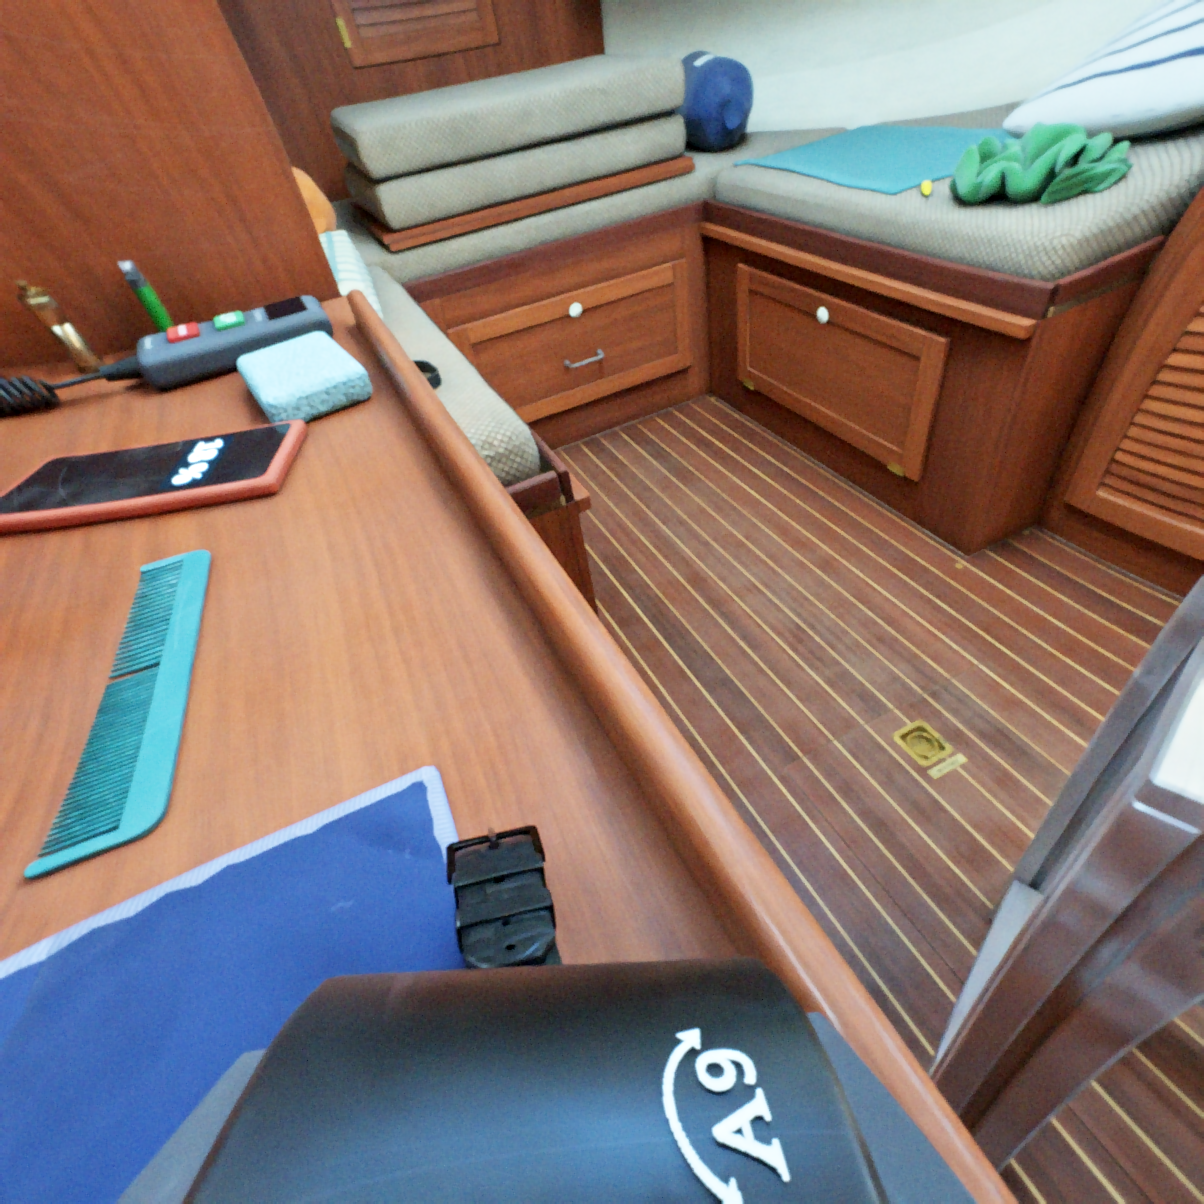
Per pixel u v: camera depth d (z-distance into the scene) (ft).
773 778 3.565
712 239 5.871
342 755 0.726
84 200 1.714
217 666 0.861
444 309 5.346
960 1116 1.716
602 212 5.533
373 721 0.756
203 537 1.099
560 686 0.756
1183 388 3.687
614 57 5.636
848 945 2.922
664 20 6.841
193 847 0.666
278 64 6.384
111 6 1.612
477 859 0.501
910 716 3.736
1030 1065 1.315
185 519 1.151
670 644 4.384
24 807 0.736
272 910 0.603
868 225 4.394
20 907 0.652
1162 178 3.591
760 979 0.179
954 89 5.738
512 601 0.877
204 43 1.663
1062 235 3.464
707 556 5.001
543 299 5.639
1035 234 3.537
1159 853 0.834
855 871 3.151
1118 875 0.894
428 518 1.052
